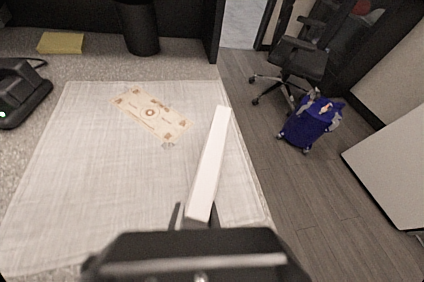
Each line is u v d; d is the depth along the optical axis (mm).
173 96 323
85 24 411
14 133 238
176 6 415
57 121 258
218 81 375
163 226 194
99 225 186
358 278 961
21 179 204
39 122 254
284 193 1196
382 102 1668
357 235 1097
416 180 1007
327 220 1125
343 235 1084
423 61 1390
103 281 71
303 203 1171
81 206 195
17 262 161
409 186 1039
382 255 1049
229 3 3547
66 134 247
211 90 352
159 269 73
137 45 369
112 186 212
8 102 227
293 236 1037
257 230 97
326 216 1140
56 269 163
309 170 1341
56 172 214
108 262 74
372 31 1410
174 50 429
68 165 221
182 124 286
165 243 85
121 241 86
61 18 395
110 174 221
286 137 1427
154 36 376
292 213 1120
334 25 1709
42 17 388
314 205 1174
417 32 1406
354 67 1659
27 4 365
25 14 378
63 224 183
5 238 170
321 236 1061
